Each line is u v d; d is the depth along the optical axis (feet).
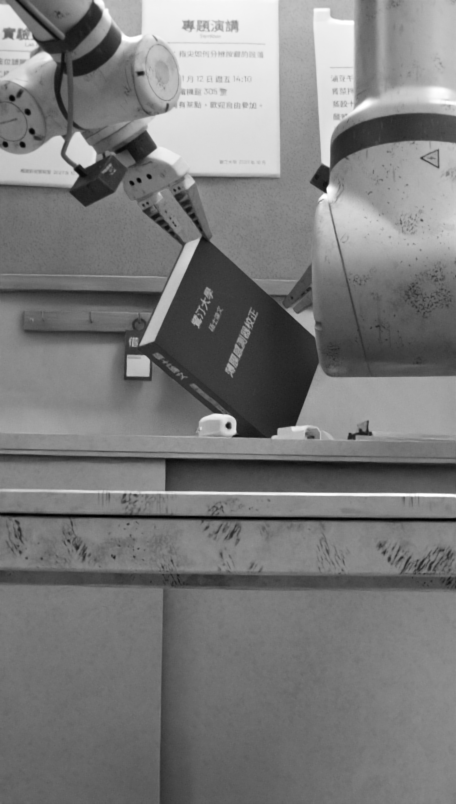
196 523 3.205
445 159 3.840
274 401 6.633
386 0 4.077
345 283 3.797
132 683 5.616
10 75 5.878
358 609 5.751
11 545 3.220
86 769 5.558
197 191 6.437
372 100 4.011
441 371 3.932
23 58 7.188
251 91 7.206
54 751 5.564
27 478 5.719
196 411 7.001
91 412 6.980
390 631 5.743
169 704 5.667
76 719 5.586
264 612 5.736
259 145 7.167
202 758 5.640
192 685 5.682
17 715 5.579
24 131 5.873
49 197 7.091
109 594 5.664
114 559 3.203
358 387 7.049
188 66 7.215
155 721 5.597
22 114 5.829
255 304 6.671
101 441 5.734
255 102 7.197
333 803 5.632
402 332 3.815
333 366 3.946
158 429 6.981
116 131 6.265
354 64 4.172
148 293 7.052
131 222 7.087
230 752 5.648
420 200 3.808
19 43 7.200
